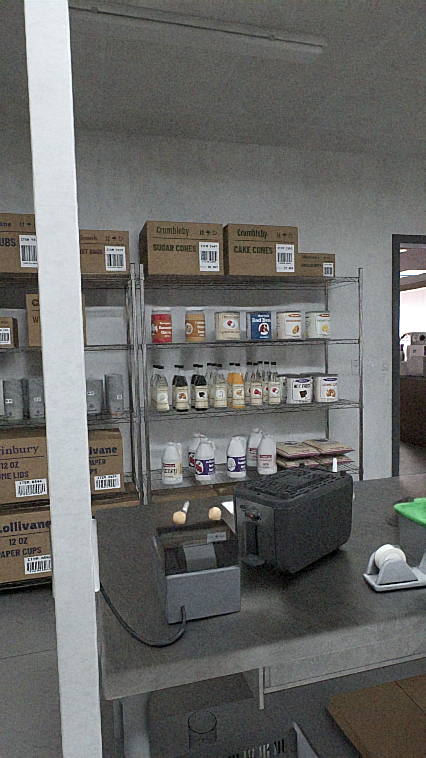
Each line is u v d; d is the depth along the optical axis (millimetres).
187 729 1427
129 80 2364
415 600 869
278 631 786
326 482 1048
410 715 1413
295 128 2937
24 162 2796
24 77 2314
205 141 3066
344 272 3384
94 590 678
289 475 1101
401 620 817
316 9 1895
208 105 2629
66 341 644
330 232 3336
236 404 2791
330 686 1590
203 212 3092
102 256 2552
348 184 3349
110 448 2597
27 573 2511
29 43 609
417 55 2218
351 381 3454
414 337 6243
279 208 3226
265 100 2591
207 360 3162
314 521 994
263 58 2210
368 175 3385
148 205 2998
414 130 3008
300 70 2315
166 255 2634
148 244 2603
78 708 679
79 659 675
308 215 3285
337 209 3339
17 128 2774
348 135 3056
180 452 2786
